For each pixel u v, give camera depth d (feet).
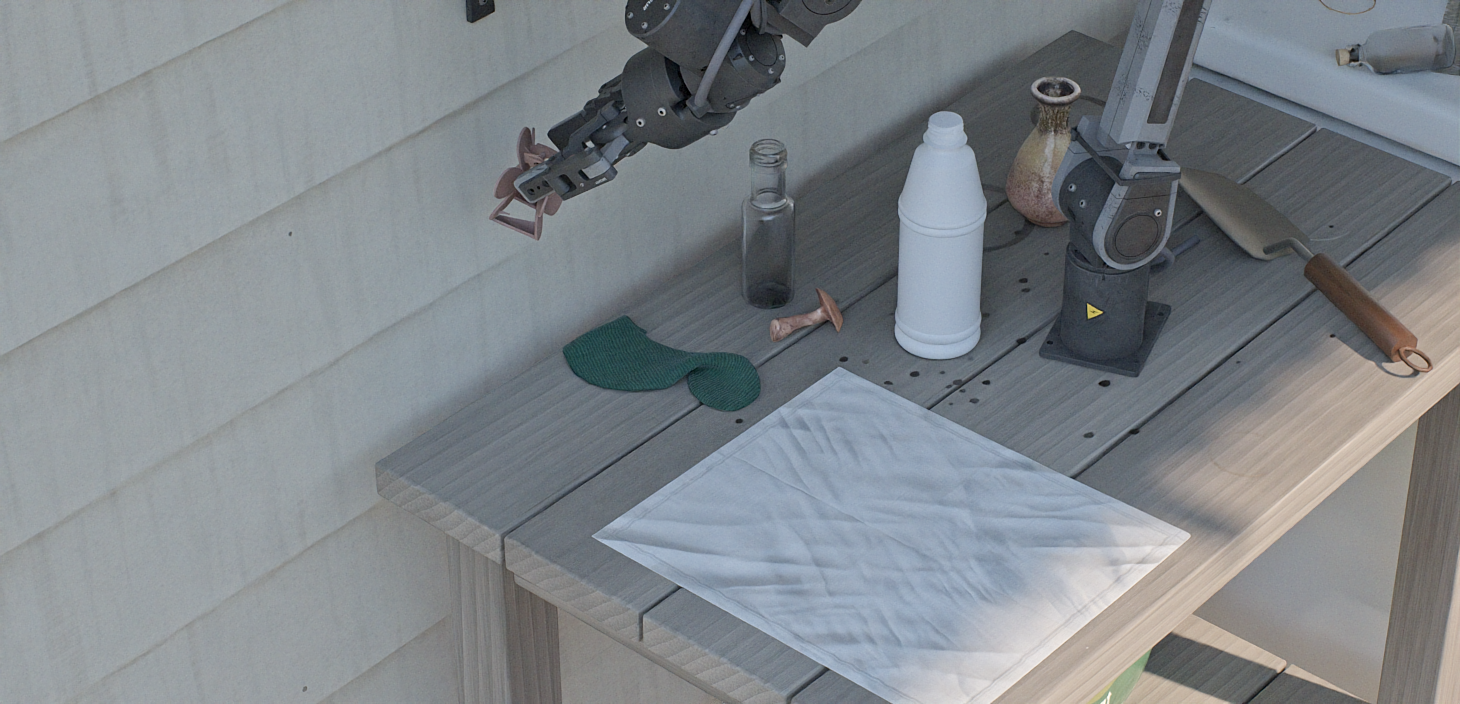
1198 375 7.847
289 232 7.209
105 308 6.844
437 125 7.480
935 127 7.589
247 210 7.036
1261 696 9.546
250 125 6.961
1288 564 9.949
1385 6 9.255
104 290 6.779
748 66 6.989
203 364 7.128
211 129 6.874
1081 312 7.812
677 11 6.839
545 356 8.121
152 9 6.589
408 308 7.605
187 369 7.094
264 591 7.625
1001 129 8.856
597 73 7.874
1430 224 8.429
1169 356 7.912
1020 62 9.179
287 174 7.097
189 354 7.084
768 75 7.026
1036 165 8.282
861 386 7.797
